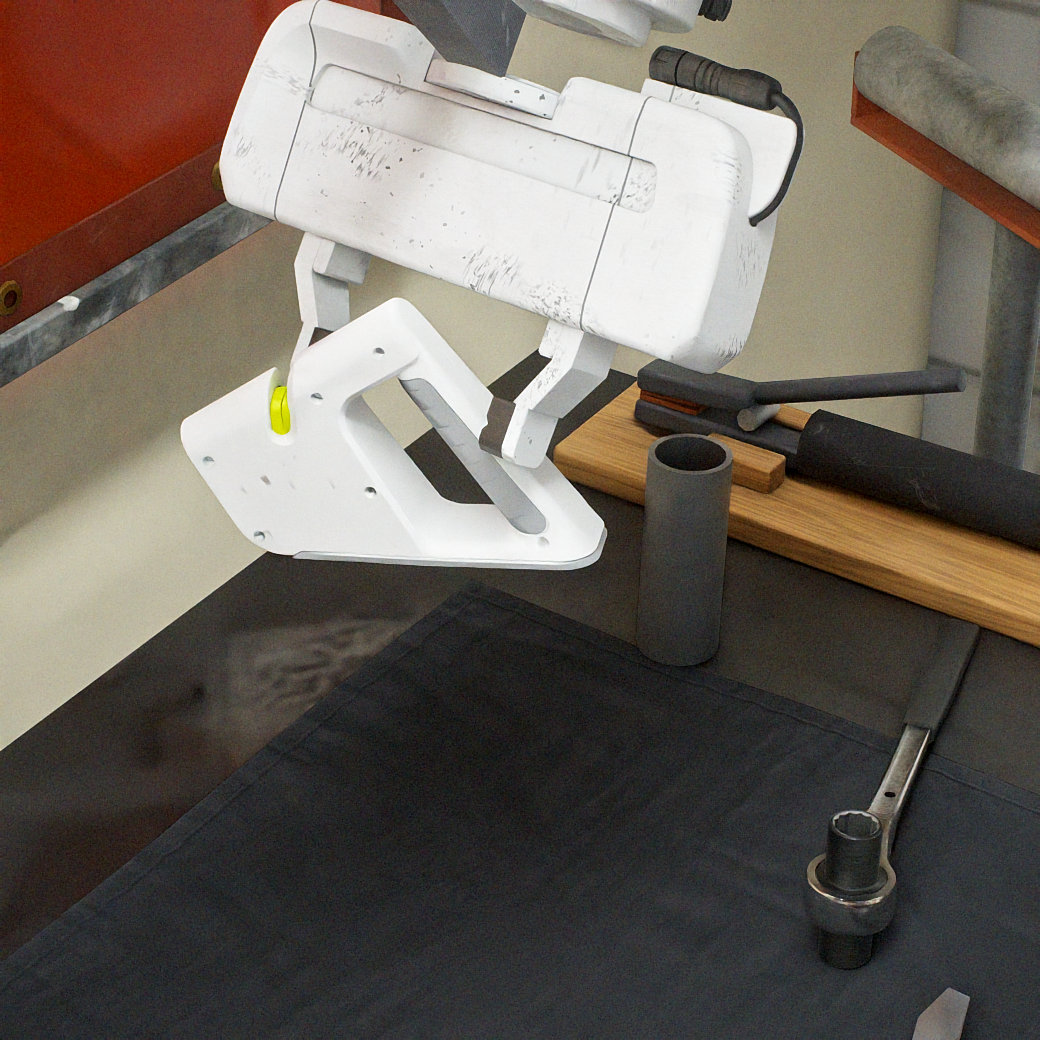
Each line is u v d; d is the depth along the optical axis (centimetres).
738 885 105.8
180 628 121.4
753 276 78.7
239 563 139.6
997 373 159.1
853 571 123.4
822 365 197.0
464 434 82.6
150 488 130.9
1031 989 100.6
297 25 85.4
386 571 125.2
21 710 127.6
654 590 116.5
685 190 77.4
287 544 85.6
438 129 83.0
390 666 118.5
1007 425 160.9
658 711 115.5
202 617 122.2
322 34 85.0
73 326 113.2
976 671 117.9
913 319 209.5
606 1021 99.4
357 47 84.2
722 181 76.8
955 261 208.7
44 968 102.2
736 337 78.8
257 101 86.6
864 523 124.9
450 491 131.0
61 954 102.9
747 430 128.2
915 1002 100.1
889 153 195.2
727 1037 98.6
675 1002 100.2
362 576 124.8
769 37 172.8
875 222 197.1
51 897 106.0
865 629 120.7
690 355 77.7
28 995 101.0
